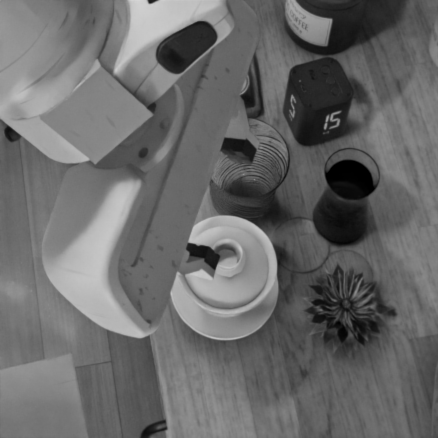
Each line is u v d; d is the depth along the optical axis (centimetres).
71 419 124.4
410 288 115.0
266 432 107.8
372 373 110.6
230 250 108.6
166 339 112.5
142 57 55.4
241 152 70.3
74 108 55.1
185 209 64.9
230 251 108.5
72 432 123.7
